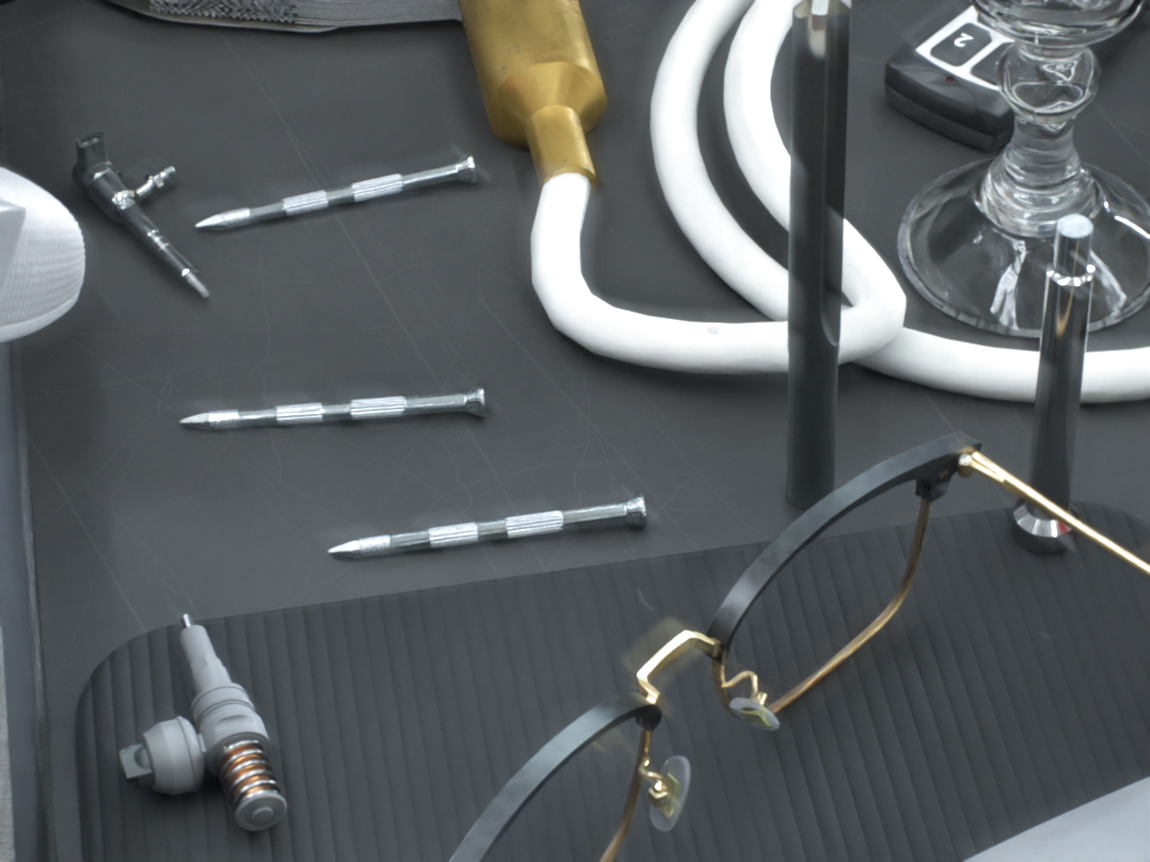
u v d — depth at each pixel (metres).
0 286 0.303
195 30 0.722
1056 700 0.569
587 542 0.604
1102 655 0.576
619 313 0.632
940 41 0.688
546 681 0.577
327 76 0.708
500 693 0.575
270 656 0.583
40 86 0.709
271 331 0.649
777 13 0.699
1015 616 0.583
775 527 0.605
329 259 0.664
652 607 0.588
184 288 0.660
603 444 0.622
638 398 0.631
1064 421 0.573
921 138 0.685
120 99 0.705
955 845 0.547
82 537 0.610
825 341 0.576
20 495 0.616
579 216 0.659
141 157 0.690
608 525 0.607
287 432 0.628
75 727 0.576
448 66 0.709
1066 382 0.566
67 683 0.584
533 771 0.506
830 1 0.526
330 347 0.645
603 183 0.678
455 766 0.563
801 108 0.540
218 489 0.618
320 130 0.695
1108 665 0.574
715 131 0.689
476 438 0.625
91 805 0.560
